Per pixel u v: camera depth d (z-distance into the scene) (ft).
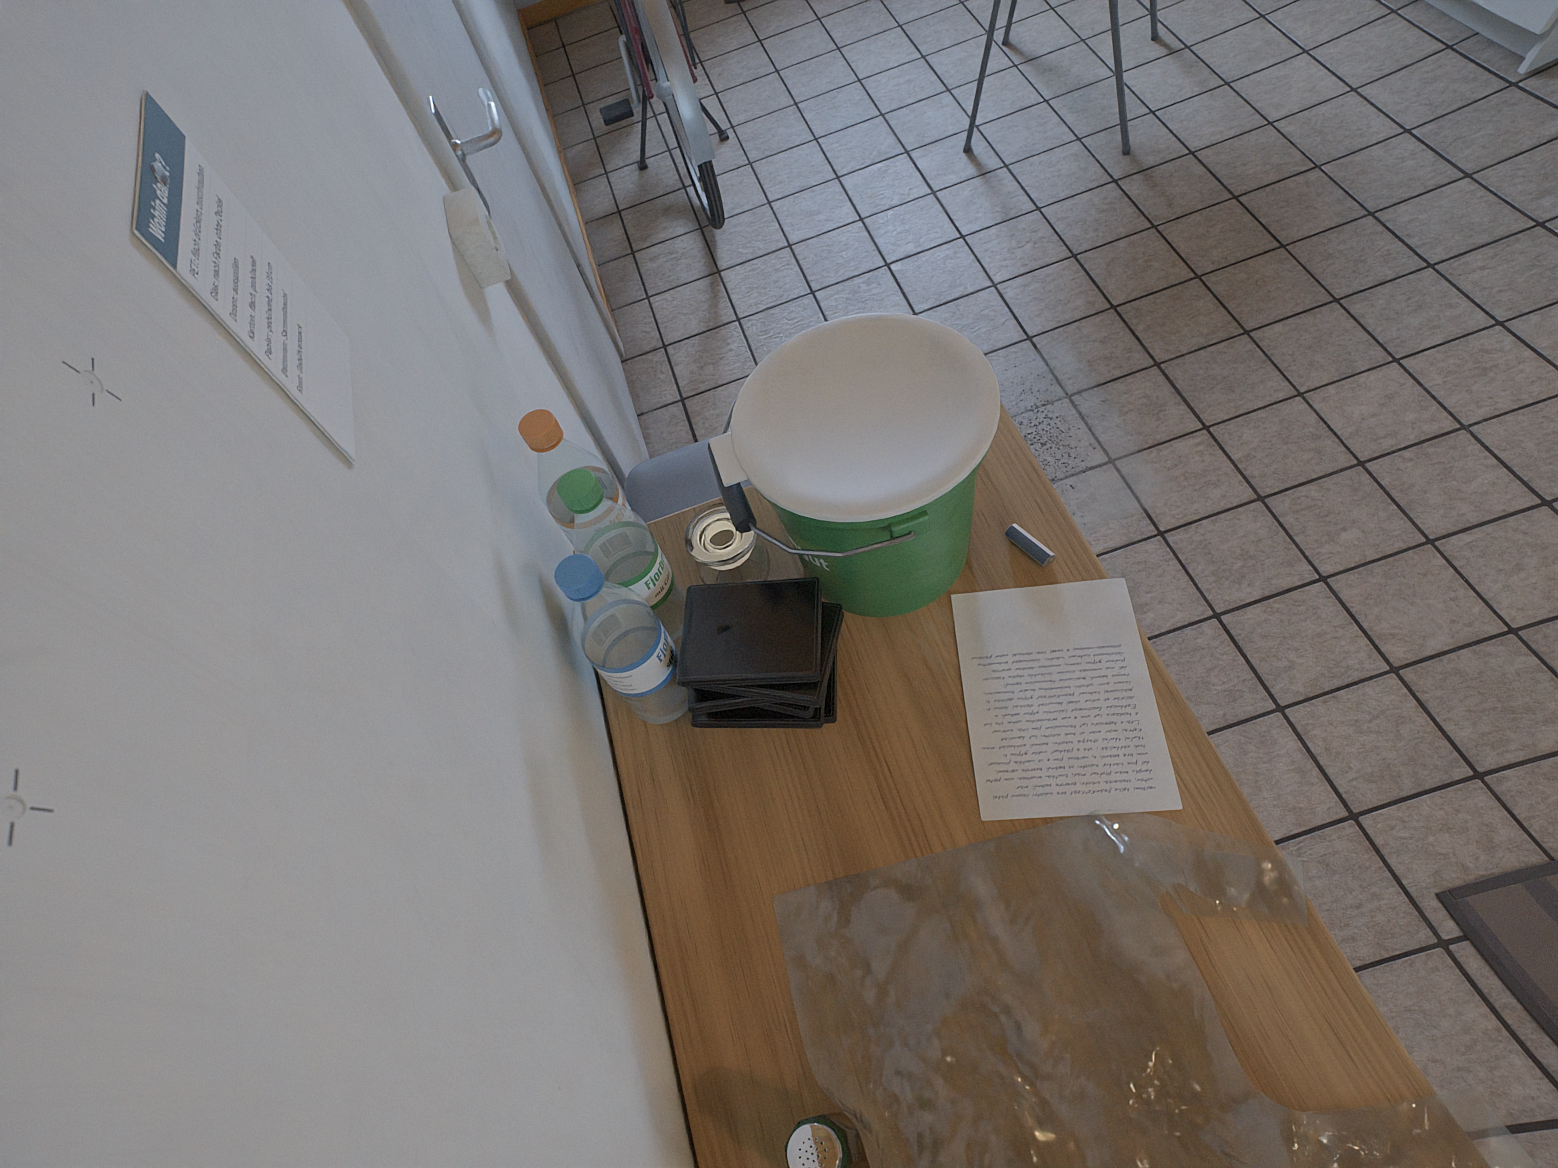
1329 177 7.348
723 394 7.453
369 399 1.846
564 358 4.316
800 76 9.498
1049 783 2.385
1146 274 7.207
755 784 2.543
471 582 2.042
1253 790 5.125
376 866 1.259
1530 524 5.599
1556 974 4.473
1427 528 5.705
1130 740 2.406
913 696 2.585
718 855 2.463
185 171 1.428
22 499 0.892
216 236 1.443
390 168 2.654
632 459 6.039
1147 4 8.944
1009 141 8.335
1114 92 8.392
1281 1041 2.019
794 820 2.470
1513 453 5.851
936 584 2.630
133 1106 0.785
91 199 1.188
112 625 0.940
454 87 4.367
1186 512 6.081
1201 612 5.708
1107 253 7.401
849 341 2.449
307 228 1.853
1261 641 5.543
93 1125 0.752
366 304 2.033
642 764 2.642
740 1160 2.101
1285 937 2.116
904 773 2.477
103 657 0.913
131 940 0.830
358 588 1.500
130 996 0.811
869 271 7.847
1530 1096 4.295
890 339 2.423
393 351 2.097
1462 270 6.636
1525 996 4.446
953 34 9.342
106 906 0.818
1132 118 8.170
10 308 0.981
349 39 2.738
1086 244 7.497
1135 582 5.896
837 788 2.492
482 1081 1.335
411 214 2.699
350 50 2.701
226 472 1.244
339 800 1.227
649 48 8.240
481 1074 1.339
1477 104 7.392
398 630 1.589
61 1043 0.746
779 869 2.412
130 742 0.907
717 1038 2.238
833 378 2.393
